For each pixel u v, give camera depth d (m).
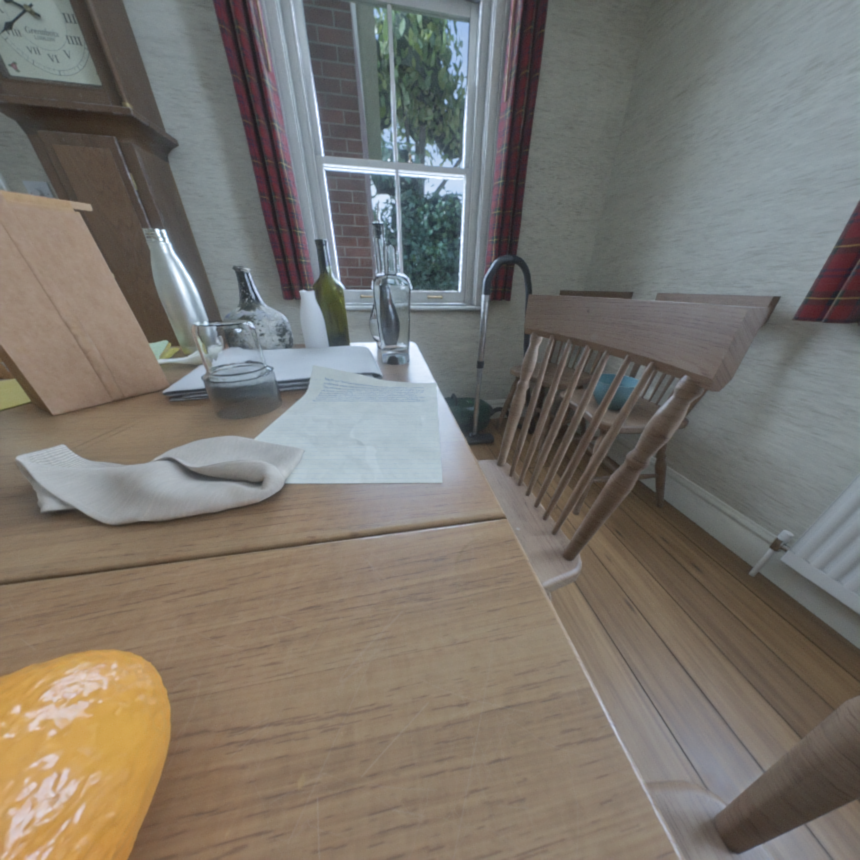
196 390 0.415
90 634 0.137
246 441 0.298
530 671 0.126
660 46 1.209
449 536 0.194
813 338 0.832
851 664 0.744
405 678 0.124
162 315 1.265
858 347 0.753
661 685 0.699
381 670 0.126
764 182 0.913
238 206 1.308
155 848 0.086
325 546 0.185
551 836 0.089
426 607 0.151
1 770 0.060
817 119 0.795
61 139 0.978
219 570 0.169
